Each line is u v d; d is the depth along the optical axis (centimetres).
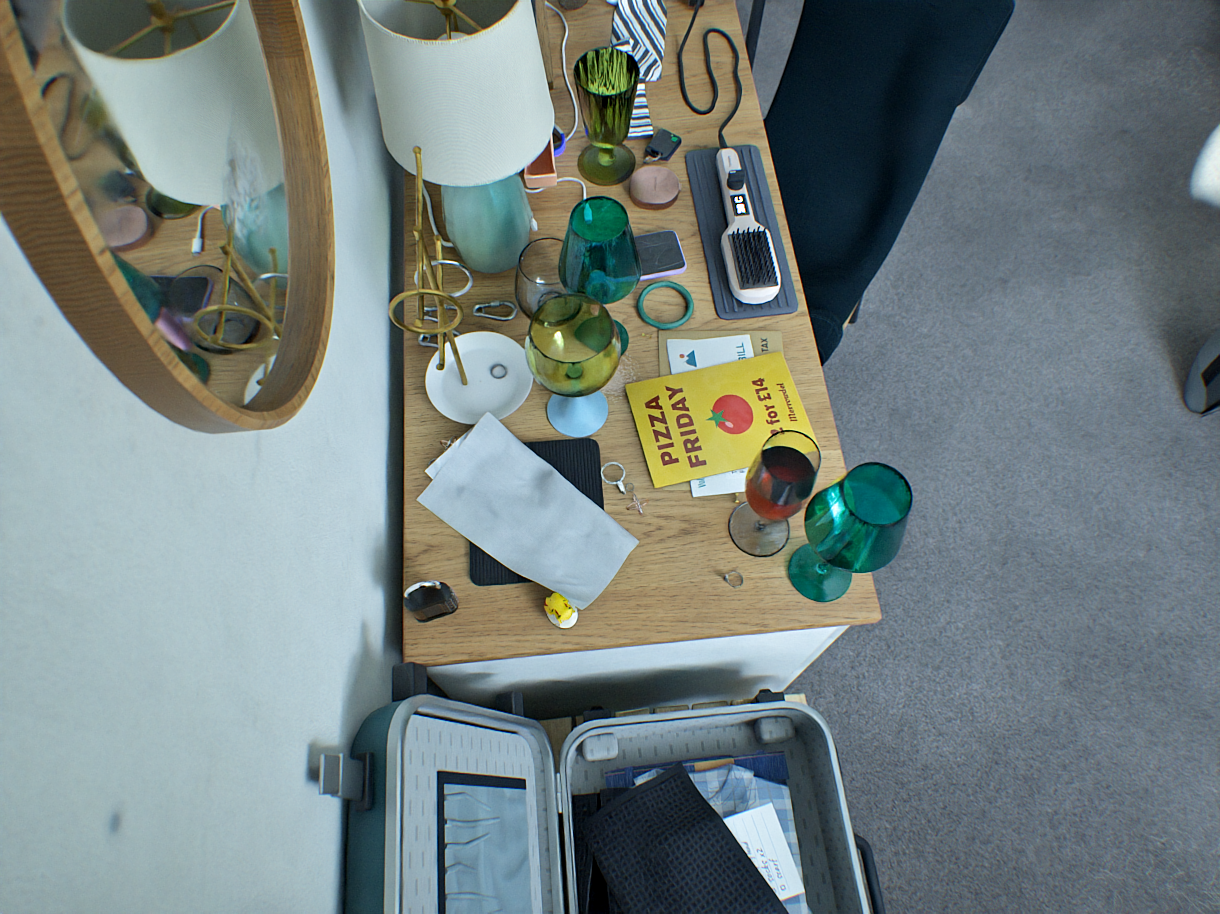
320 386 81.0
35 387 38.1
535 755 105.7
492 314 113.2
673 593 96.7
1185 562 175.6
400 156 93.8
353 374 93.9
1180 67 235.2
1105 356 196.7
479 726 98.0
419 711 85.6
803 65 146.2
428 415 106.8
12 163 35.7
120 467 44.5
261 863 57.8
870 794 157.3
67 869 37.5
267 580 63.2
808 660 121.5
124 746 42.6
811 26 142.4
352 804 75.5
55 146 35.8
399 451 114.5
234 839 54.0
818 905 109.6
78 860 38.3
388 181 124.9
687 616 95.5
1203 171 219.6
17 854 34.5
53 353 39.7
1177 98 230.4
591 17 137.4
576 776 116.3
